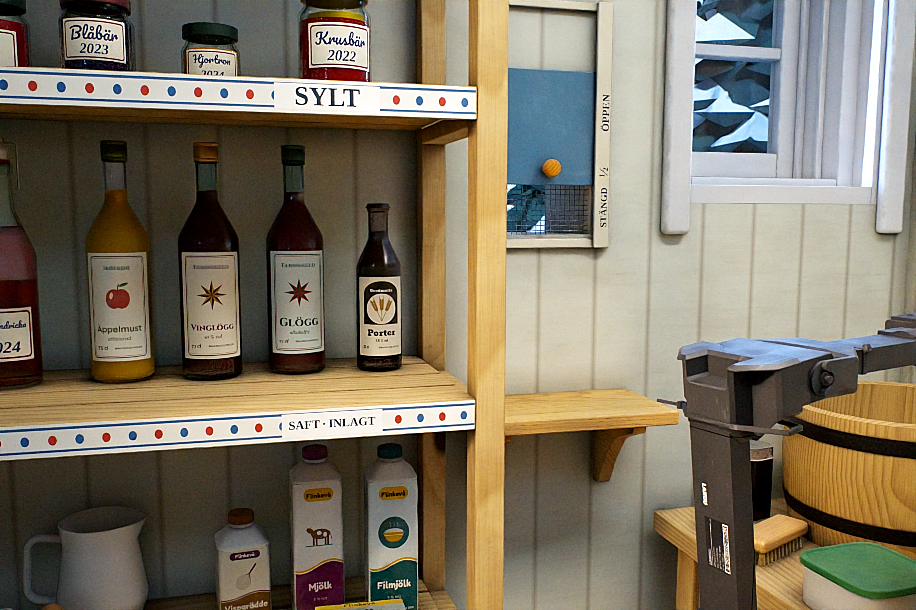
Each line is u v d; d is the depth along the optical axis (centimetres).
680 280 137.2
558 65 127.6
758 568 114.6
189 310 105.0
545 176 128.0
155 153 114.1
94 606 105.9
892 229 144.4
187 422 87.9
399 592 113.9
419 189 121.5
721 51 152.2
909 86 142.0
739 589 62.9
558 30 127.0
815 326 145.0
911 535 112.6
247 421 89.5
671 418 120.3
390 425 93.7
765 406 59.8
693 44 130.8
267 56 116.5
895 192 143.7
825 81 150.5
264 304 120.2
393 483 112.0
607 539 139.1
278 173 118.6
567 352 133.4
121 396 97.0
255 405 92.5
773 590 107.9
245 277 119.1
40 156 110.5
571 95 127.6
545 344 132.3
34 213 111.1
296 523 111.2
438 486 125.8
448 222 125.9
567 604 138.6
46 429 84.4
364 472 115.9
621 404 124.8
